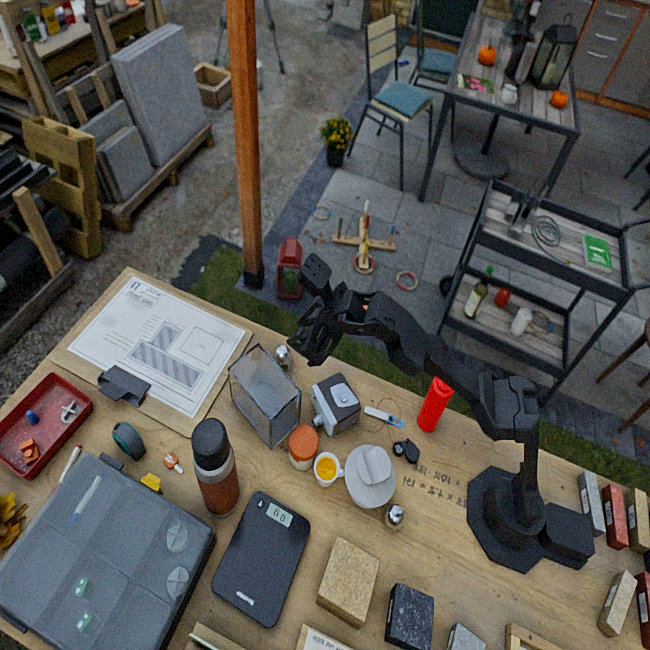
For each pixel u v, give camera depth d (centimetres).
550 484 108.6
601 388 237.7
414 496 102.9
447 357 70.3
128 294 128.7
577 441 215.5
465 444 112.6
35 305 217.1
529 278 285.8
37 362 208.7
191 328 123.9
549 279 287.5
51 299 226.0
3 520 88.2
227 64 382.9
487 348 245.6
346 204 311.7
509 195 208.5
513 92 262.3
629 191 367.8
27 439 100.2
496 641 87.1
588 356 250.6
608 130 435.0
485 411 70.5
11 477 95.2
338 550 86.4
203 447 76.2
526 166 373.4
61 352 114.6
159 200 291.0
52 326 221.3
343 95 414.5
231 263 262.5
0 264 202.9
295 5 552.2
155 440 103.9
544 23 440.6
